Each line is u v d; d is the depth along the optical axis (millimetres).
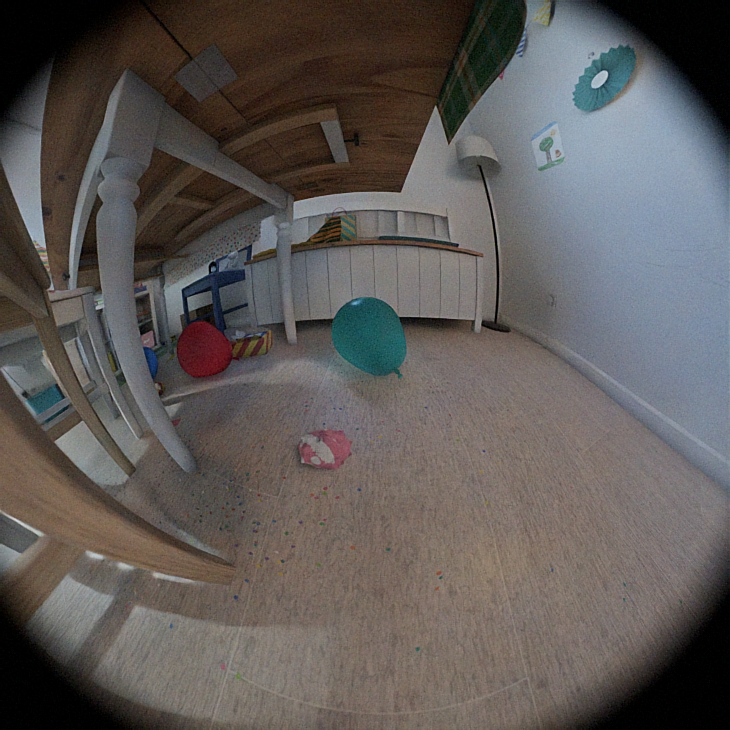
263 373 593
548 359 582
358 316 485
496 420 332
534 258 655
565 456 166
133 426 202
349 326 491
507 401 382
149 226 204
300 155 262
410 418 381
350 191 598
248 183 272
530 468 192
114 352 591
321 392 485
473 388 457
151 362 507
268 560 111
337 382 528
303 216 1000
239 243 741
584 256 251
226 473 236
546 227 425
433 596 63
